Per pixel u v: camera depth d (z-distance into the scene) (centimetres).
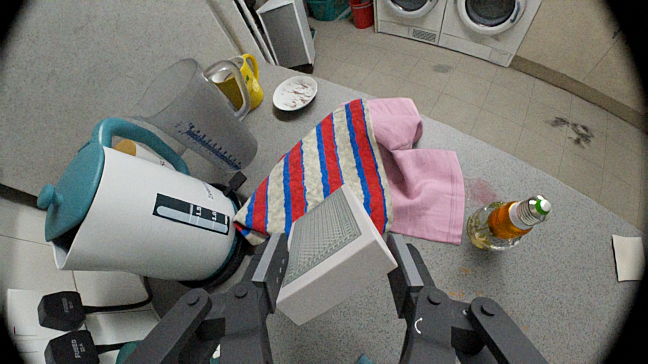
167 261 22.1
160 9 30.3
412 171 28.4
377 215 28.2
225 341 5.2
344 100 40.0
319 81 44.1
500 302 20.9
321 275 8.8
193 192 25.9
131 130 25.6
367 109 33.5
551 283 19.6
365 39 183.1
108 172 16.4
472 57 143.4
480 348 5.9
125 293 31.1
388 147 29.3
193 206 24.7
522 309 19.7
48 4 17.6
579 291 17.9
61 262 14.1
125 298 30.2
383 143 30.2
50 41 20.1
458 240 25.1
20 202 25.4
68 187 15.2
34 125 22.9
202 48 40.3
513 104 119.3
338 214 12.8
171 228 21.5
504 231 18.7
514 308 20.1
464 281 23.2
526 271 21.2
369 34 184.9
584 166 90.8
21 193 26.8
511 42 113.7
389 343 22.8
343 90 41.1
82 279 26.0
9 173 21.7
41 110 23.0
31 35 17.8
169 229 21.3
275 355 25.5
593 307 16.5
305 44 155.0
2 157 20.2
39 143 24.4
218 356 20.3
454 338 6.1
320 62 185.1
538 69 116.1
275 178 32.4
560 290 18.9
